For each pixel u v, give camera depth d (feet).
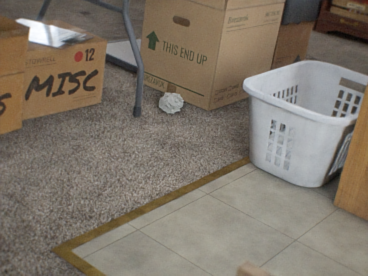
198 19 7.598
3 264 4.425
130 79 8.583
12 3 11.590
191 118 7.572
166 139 6.896
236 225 5.372
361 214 5.836
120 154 6.332
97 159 6.152
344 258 5.145
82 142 6.472
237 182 6.138
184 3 7.673
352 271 4.984
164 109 7.595
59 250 4.634
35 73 6.605
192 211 5.479
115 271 4.512
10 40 5.931
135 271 4.548
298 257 5.053
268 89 6.777
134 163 6.200
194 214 5.436
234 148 6.921
